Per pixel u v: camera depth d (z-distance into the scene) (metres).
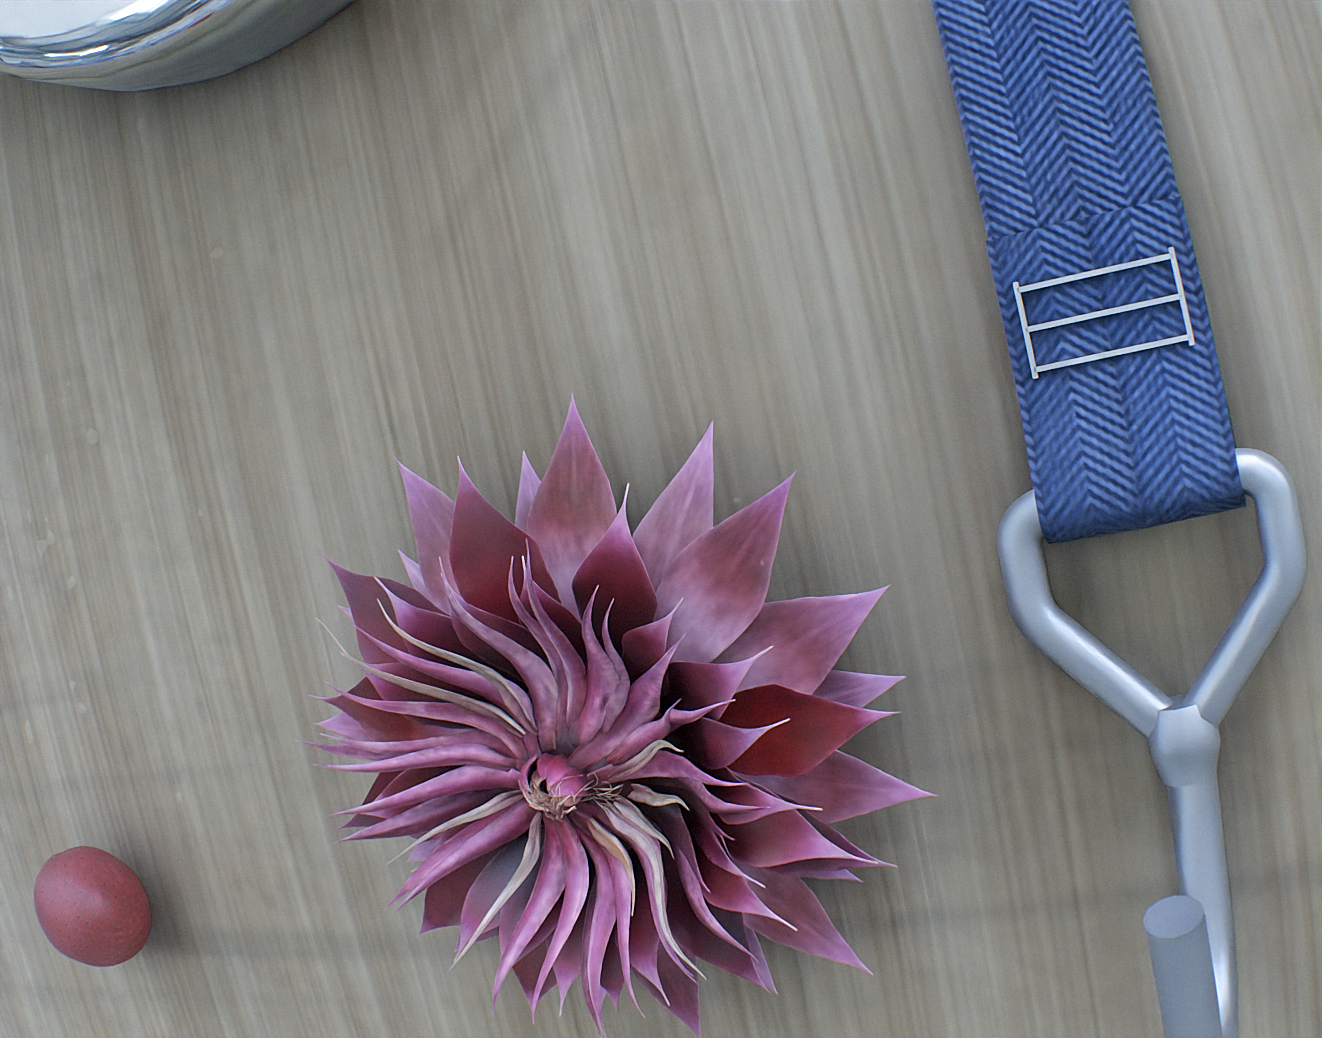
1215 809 0.171
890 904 0.197
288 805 0.239
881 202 0.187
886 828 0.196
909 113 0.184
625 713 0.187
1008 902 0.190
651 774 0.186
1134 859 0.183
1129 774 0.182
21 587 0.261
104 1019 0.269
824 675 0.183
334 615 0.230
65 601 0.256
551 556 0.197
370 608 0.204
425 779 0.198
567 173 0.205
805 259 0.192
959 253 0.184
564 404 0.209
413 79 0.213
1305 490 0.169
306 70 0.221
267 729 0.239
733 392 0.198
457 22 0.209
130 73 0.215
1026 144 0.174
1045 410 0.173
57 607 0.257
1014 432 0.183
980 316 0.183
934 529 0.189
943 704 0.191
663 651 0.176
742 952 0.186
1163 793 0.180
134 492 0.245
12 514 0.260
